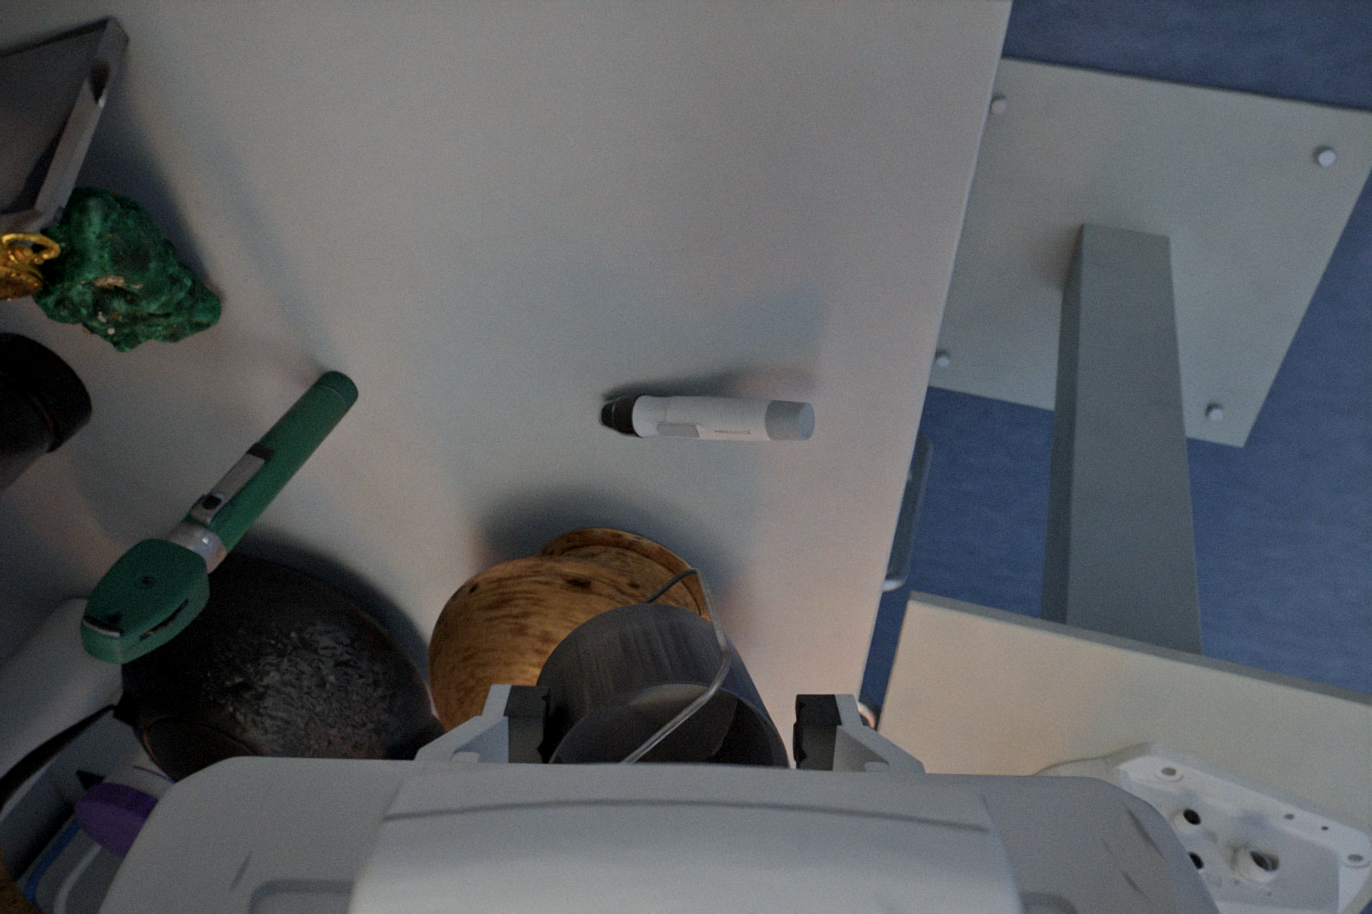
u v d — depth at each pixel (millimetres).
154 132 456
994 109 1243
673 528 523
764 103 381
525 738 265
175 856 197
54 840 869
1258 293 1308
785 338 439
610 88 392
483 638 471
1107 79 1201
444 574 589
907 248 401
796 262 417
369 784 220
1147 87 1196
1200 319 1347
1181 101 1196
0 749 620
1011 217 1327
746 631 556
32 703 640
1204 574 1604
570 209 428
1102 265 1234
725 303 436
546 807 106
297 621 569
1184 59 1181
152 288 453
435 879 100
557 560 482
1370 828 693
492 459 525
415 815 107
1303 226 1246
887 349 430
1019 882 204
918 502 686
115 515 633
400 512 567
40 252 408
